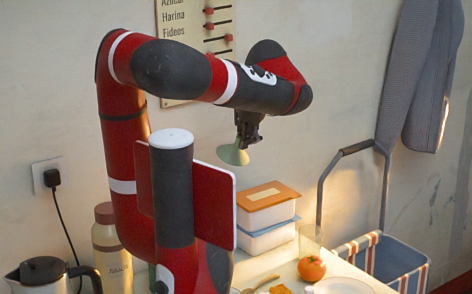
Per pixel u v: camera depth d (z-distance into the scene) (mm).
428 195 2744
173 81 1255
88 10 1650
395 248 2385
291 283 1922
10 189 1680
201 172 1299
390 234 2677
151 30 1768
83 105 1723
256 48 1630
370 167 2472
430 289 2983
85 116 1736
